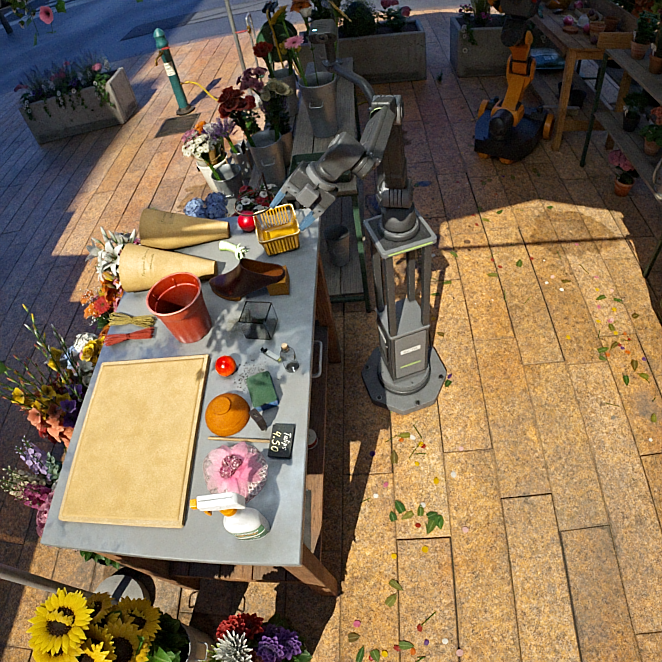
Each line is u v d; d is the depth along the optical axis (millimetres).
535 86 3416
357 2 3769
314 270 1475
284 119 2313
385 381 2084
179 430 1151
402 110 1096
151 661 1116
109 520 1013
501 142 3037
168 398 1218
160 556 965
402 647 1471
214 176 2555
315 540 1496
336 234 2492
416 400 2065
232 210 2646
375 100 1030
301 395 1193
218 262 1565
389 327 1752
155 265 1437
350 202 2881
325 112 2043
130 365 1308
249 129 3044
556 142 3168
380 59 4068
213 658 1077
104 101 4362
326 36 1364
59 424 1377
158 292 1316
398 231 1445
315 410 1817
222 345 1333
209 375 1272
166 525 997
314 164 912
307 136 2187
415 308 1864
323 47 2369
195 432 1147
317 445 1721
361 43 3954
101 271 1776
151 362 1304
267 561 937
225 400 1149
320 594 1578
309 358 1264
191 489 1064
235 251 1554
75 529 1022
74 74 4359
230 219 1709
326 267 2542
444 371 2139
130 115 4670
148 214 1552
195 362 1284
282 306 1397
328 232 2461
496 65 4043
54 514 1052
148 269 1433
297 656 1278
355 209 1954
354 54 4038
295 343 1302
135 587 1655
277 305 1402
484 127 3220
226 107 1990
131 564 1280
